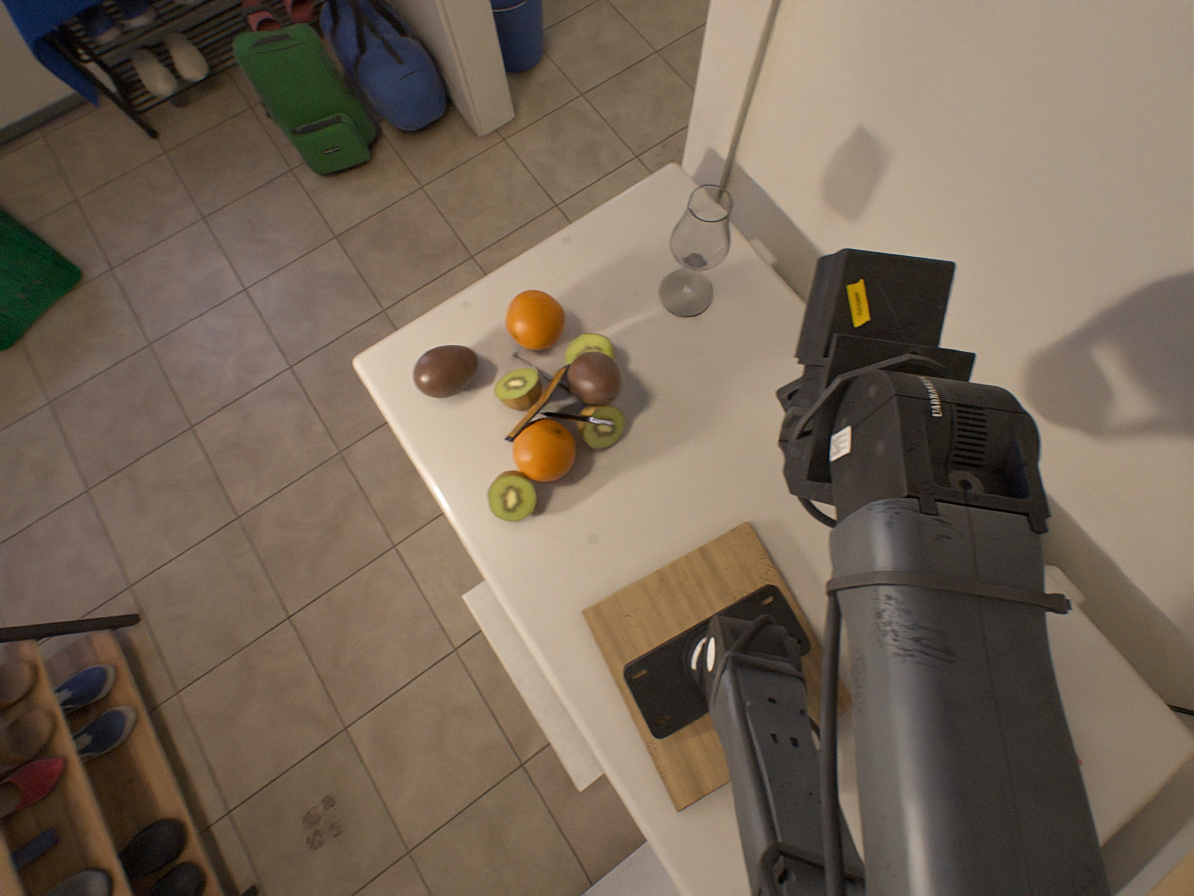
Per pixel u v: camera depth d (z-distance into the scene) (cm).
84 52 153.4
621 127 174.1
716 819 49.2
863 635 17.9
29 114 175.3
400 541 140.5
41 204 171.0
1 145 177.3
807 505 32.4
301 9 177.2
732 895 47.6
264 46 136.5
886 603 16.9
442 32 142.1
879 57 46.5
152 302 160.8
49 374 155.3
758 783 25.7
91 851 101.6
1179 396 41.9
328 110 154.8
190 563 140.1
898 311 25.2
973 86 41.5
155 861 112.7
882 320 25.3
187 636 135.3
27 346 157.8
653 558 55.5
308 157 159.8
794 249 71.9
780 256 75.5
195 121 178.5
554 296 63.7
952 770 14.0
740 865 48.2
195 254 164.9
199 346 156.6
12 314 154.2
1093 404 48.4
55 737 107.0
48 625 114.9
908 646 15.9
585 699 52.1
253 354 155.6
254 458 147.3
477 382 61.0
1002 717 14.6
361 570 138.7
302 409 150.8
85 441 149.6
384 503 143.2
